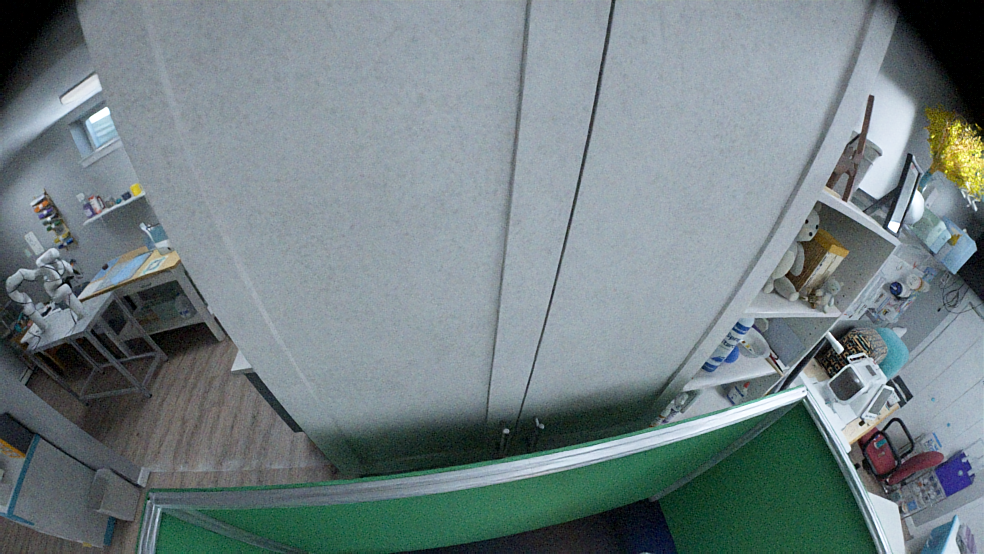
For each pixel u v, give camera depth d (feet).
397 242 0.904
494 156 0.737
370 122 0.610
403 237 0.894
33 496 2.389
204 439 6.047
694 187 0.846
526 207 0.851
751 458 2.077
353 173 0.706
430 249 0.946
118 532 4.270
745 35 0.412
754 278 1.206
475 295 1.129
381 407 1.610
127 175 4.814
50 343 4.000
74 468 3.573
